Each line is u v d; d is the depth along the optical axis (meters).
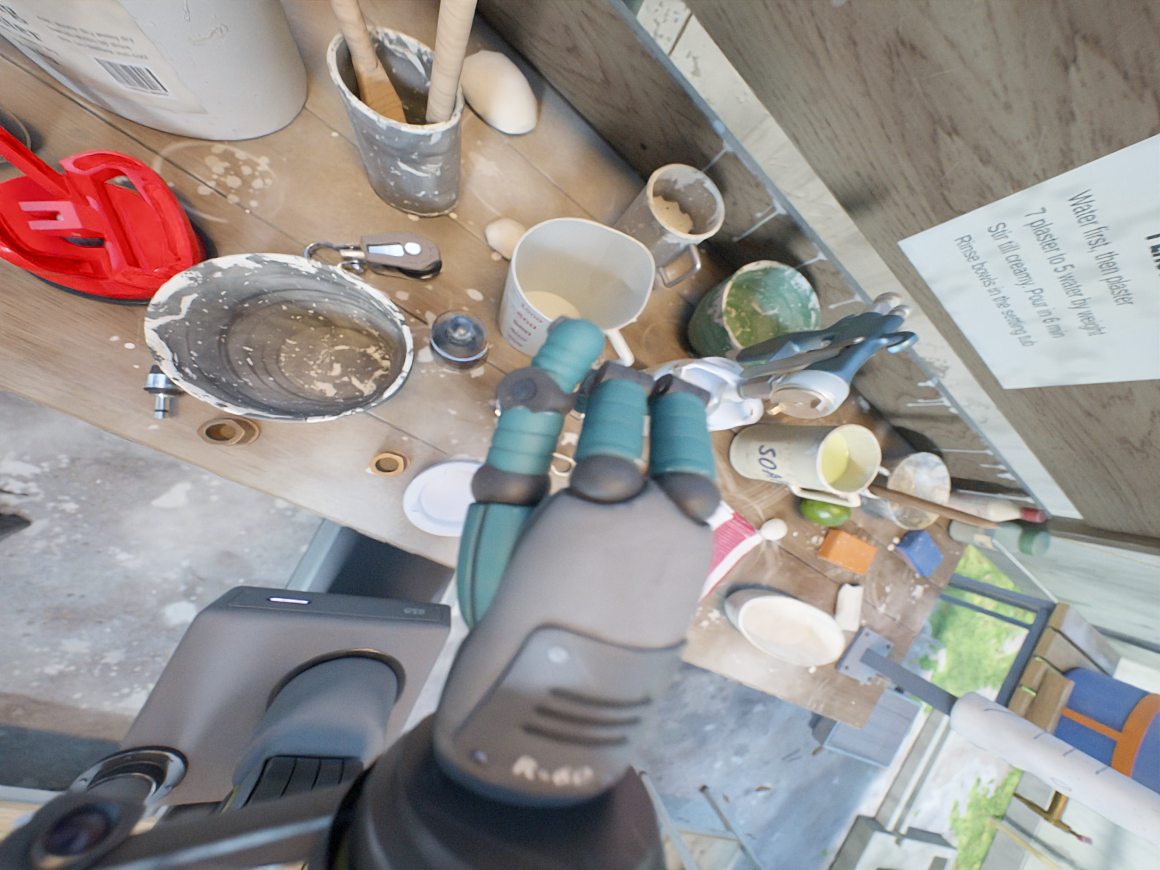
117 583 0.891
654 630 0.058
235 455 0.298
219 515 0.955
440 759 0.064
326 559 0.834
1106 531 0.581
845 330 0.222
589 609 0.055
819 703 0.589
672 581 0.058
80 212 0.227
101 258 0.242
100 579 0.879
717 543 0.472
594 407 0.076
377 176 0.291
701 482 0.065
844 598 0.581
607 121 0.378
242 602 0.412
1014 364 0.399
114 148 0.262
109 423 0.270
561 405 0.077
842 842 2.043
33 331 0.253
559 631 0.055
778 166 0.885
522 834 0.055
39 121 0.249
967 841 2.586
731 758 1.688
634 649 0.056
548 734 0.056
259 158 0.292
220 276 0.224
